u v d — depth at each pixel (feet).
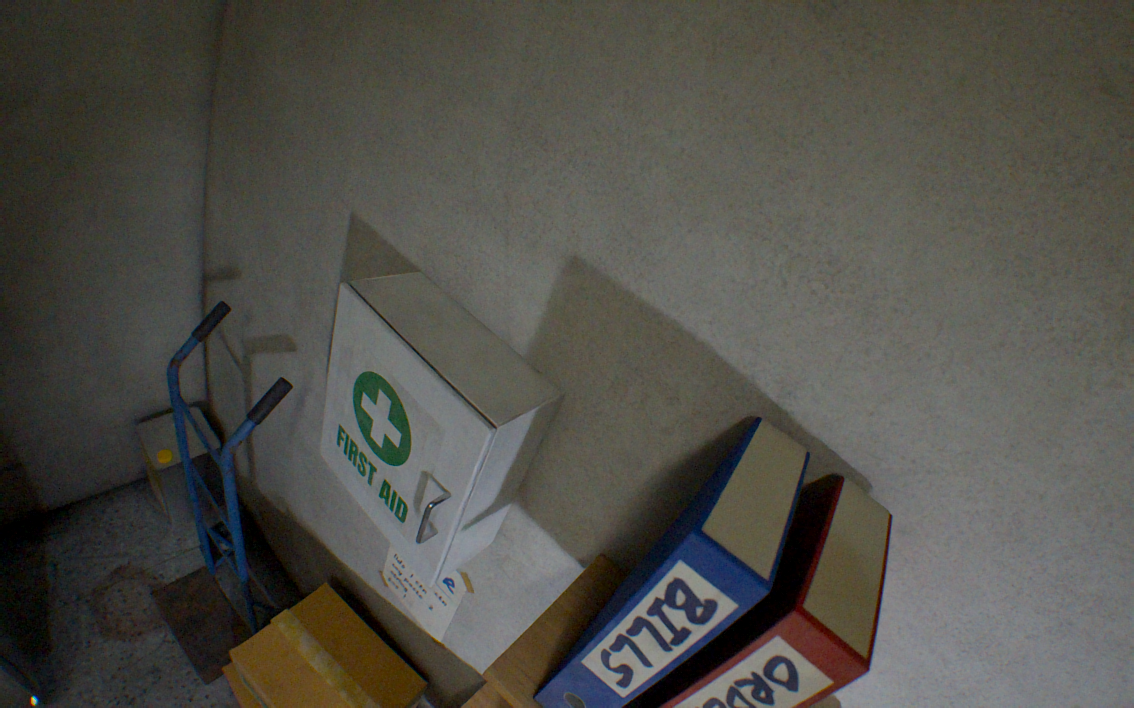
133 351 4.094
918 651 1.312
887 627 1.362
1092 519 0.973
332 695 2.886
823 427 1.373
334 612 3.408
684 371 1.594
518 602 2.419
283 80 2.686
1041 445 1.037
